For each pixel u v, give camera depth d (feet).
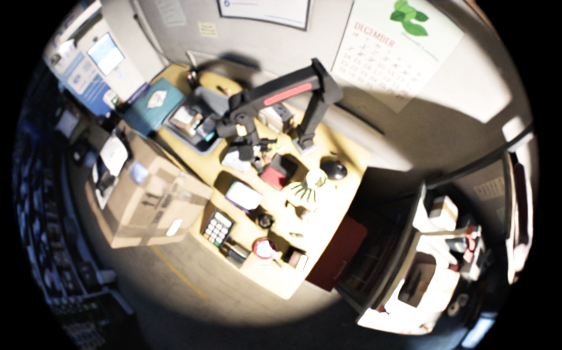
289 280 1.966
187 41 2.435
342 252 2.661
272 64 2.175
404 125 1.673
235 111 1.279
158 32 2.369
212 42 2.238
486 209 1.092
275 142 1.824
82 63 0.998
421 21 0.527
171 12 1.655
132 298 3.455
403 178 2.490
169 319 3.392
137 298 3.497
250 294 3.900
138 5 1.345
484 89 0.427
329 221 2.203
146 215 1.148
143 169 1.008
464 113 0.840
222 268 4.123
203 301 3.759
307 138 2.102
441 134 1.298
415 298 1.121
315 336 3.385
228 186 2.349
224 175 2.396
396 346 2.718
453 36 0.375
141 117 2.570
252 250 2.092
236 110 1.271
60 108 3.118
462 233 0.851
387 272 1.724
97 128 5.795
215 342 3.241
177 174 1.354
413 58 0.914
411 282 1.366
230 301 3.809
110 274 3.368
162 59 3.428
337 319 3.567
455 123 1.026
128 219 0.953
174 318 3.435
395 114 1.651
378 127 2.033
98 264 3.488
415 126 1.548
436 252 1.545
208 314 3.618
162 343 2.888
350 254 2.643
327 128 2.630
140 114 2.598
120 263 3.871
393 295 1.325
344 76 1.688
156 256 4.113
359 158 2.478
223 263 4.169
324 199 2.294
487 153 0.768
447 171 1.568
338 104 2.168
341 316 3.594
